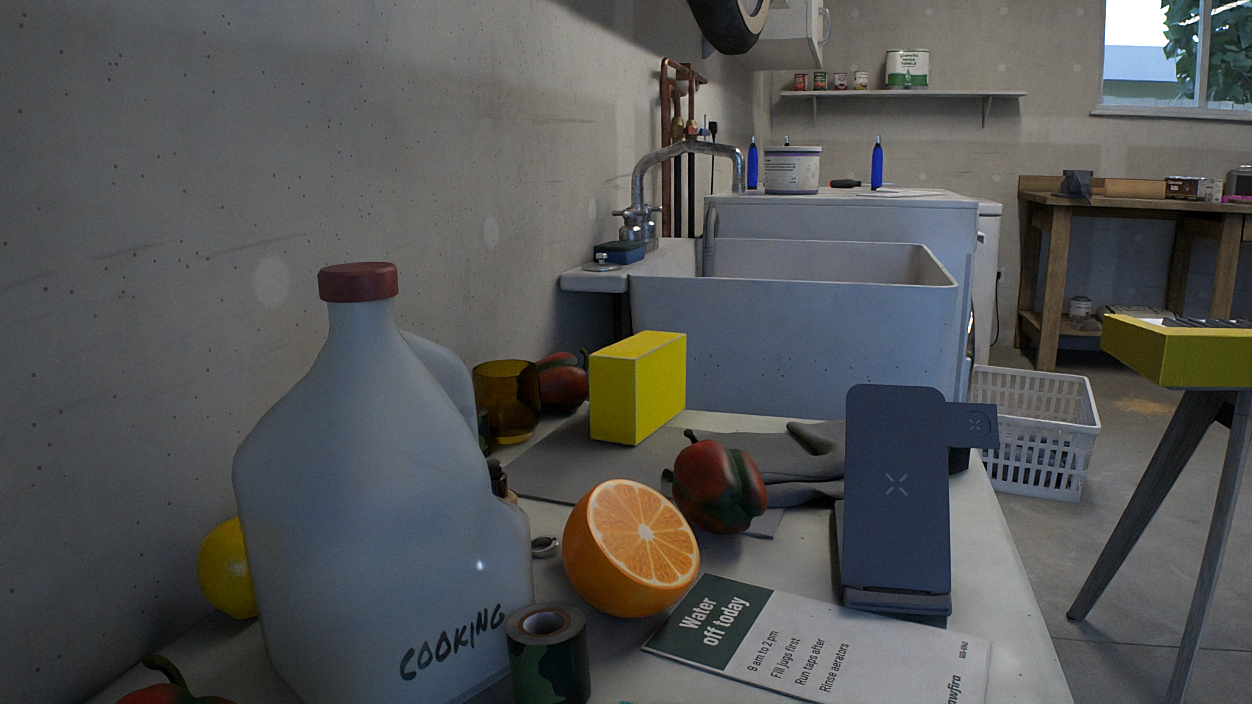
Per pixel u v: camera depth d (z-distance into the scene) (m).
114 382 0.457
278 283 0.604
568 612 0.441
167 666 0.355
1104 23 3.672
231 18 0.530
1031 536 2.031
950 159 4.021
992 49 3.823
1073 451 2.175
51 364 0.413
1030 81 3.804
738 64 2.940
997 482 2.321
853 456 0.570
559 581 0.567
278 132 0.591
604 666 0.467
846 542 0.542
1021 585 0.539
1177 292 3.761
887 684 0.437
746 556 0.599
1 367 0.381
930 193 1.846
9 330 0.385
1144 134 3.690
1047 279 3.467
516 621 0.434
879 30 3.969
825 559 0.591
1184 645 1.219
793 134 4.236
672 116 1.906
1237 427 1.231
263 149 0.576
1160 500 1.458
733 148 1.345
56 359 0.416
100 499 0.448
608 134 1.416
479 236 0.944
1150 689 1.373
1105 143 3.761
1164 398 3.170
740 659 0.467
